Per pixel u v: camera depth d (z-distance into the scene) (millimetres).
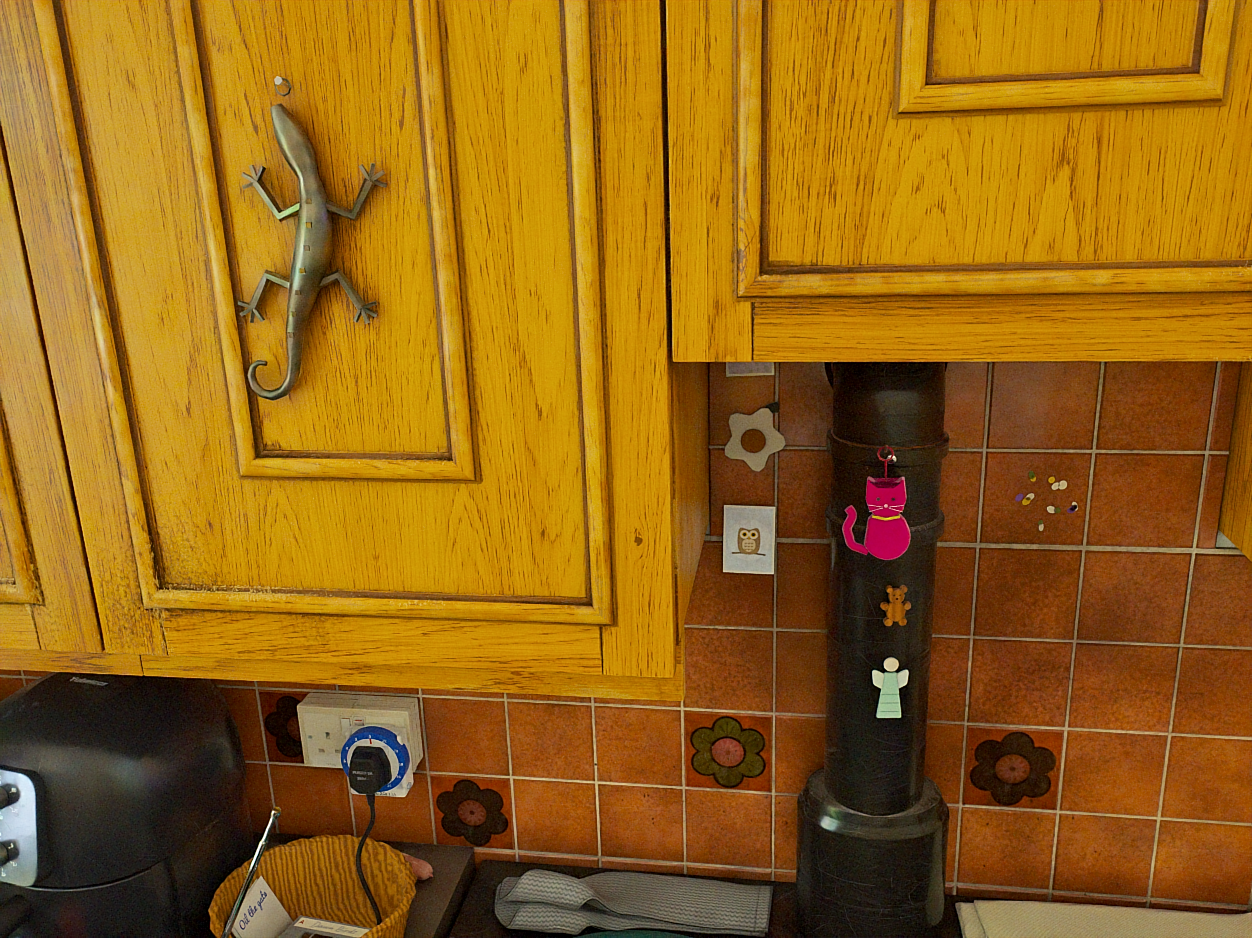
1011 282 783
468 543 924
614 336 848
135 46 839
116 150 866
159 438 939
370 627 963
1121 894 1310
